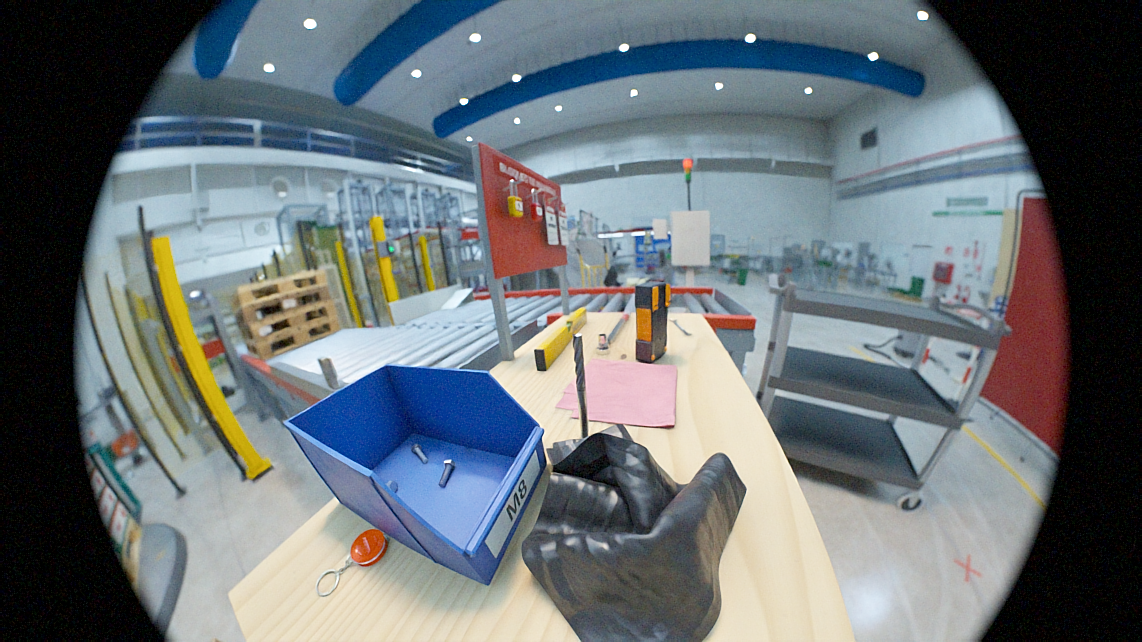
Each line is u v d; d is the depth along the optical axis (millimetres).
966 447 605
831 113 7114
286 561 135
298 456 1313
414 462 287
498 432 285
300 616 96
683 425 327
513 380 504
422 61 5330
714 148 10990
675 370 463
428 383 287
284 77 3213
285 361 1249
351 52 3751
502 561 177
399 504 126
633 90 8654
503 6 3858
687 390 408
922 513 509
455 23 3362
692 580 122
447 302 2276
